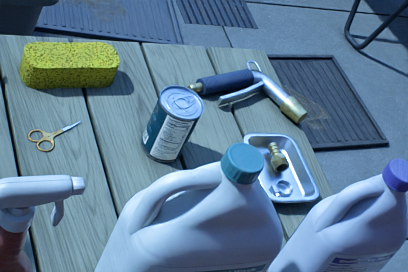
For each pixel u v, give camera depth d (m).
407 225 1.015
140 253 0.854
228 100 1.318
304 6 3.149
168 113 1.121
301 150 1.318
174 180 0.818
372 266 1.037
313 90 2.777
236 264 0.896
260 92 1.385
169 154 1.176
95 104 1.225
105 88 1.257
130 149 1.186
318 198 1.254
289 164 1.249
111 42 1.338
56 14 2.579
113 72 1.240
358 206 0.969
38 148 1.123
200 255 0.863
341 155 2.601
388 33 3.230
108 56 1.242
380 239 0.993
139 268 0.865
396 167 0.949
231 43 2.813
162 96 1.142
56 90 1.216
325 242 0.986
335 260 0.997
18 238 0.779
